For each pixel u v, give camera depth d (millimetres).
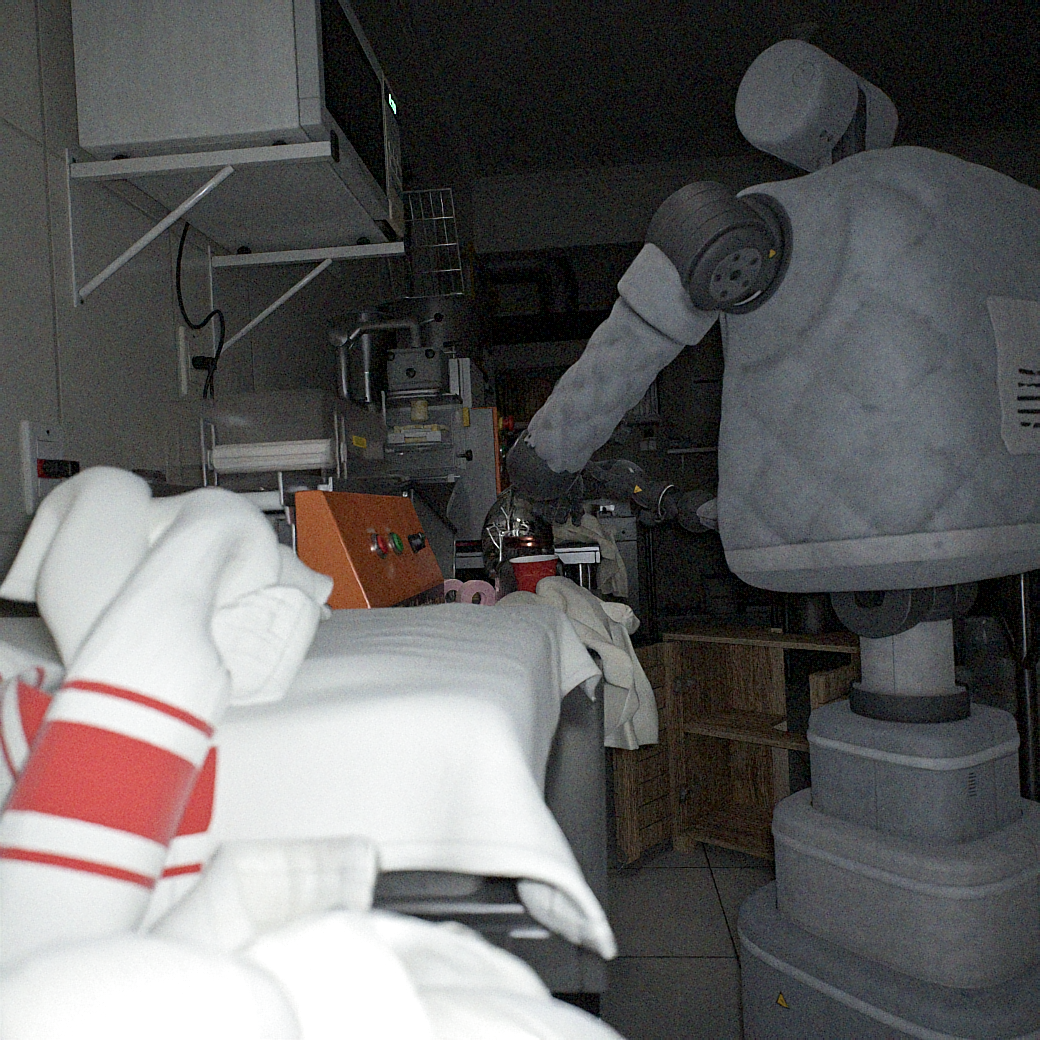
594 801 528
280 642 425
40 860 293
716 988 1667
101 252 1262
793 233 864
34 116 1125
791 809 1003
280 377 1953
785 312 876
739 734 2242
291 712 382
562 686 746
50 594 395
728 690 2549
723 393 945
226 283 1688
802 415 853
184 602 358
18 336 1072
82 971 169
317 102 1135
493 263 6071
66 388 1163
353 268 2599
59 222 1166
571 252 5415
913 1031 822
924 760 885
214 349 1616
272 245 1608
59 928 287
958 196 817
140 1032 156
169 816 323
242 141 1173
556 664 671
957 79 4325
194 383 1522
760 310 902
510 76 4074
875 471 797
